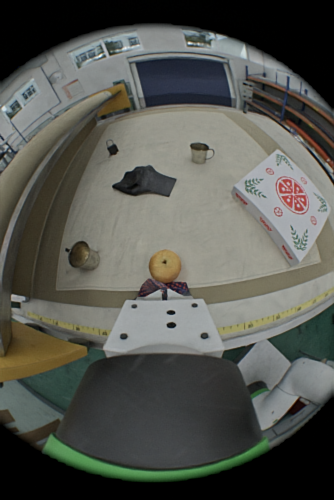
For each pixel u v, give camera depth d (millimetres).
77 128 333
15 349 128
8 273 174
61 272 432
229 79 772
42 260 471
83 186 564
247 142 514
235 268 340
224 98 1145
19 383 826
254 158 464
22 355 122
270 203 314
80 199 534
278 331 242
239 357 413
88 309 376
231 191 409
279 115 1068
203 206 417
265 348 372
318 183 359
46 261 464
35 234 459
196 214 412
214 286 337
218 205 410
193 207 422
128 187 475
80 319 369
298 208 269
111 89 617
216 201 416
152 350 68
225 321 304
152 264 322
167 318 113
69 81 1150
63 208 543
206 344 79
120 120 856
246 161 462
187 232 398
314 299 241
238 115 683
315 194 235
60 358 178
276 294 292
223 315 311
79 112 358
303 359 177
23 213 206
